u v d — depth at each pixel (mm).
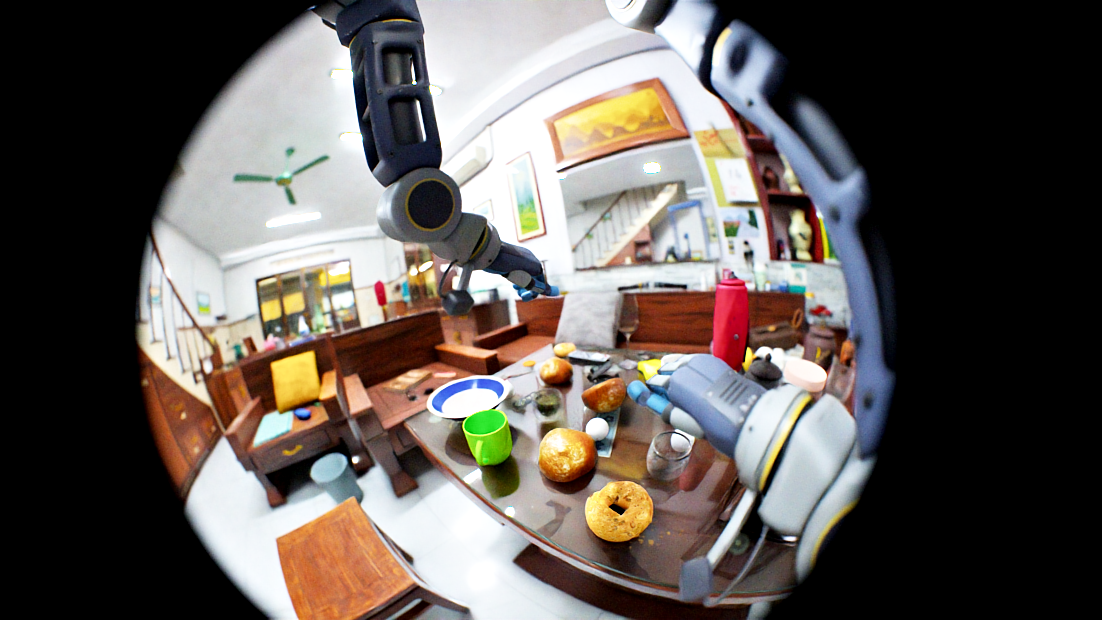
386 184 152
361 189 2618
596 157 1258
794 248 509
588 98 1044
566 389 595
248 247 1945
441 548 493
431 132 125
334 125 1039
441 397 501
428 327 1491
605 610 196
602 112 1065
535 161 1625
